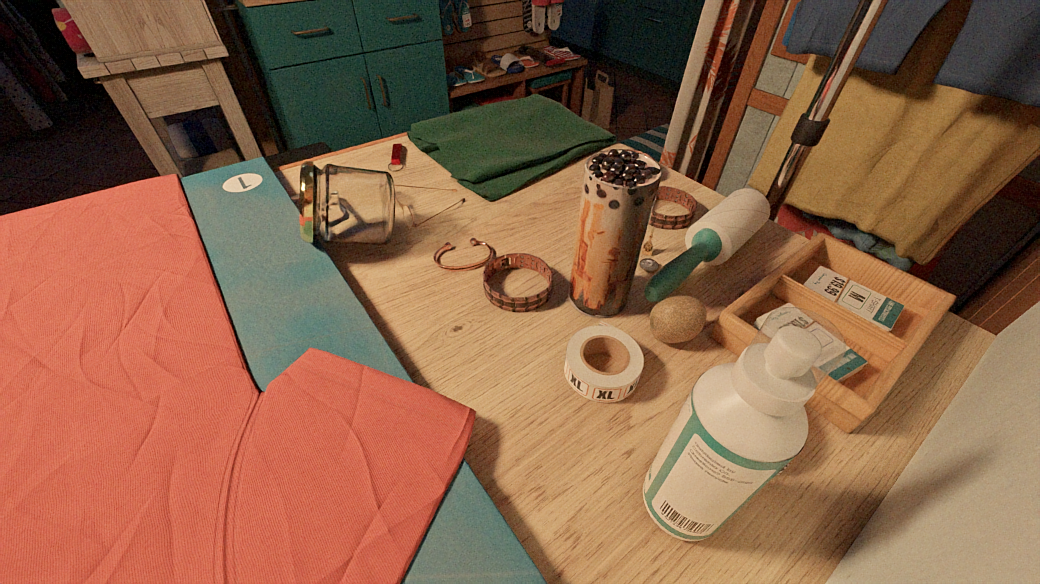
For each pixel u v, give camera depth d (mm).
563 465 325
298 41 1604
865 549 260
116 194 530
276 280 433
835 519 301
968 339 420
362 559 257
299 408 326
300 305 409
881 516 283
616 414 356
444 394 367
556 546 286
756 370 192
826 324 421
